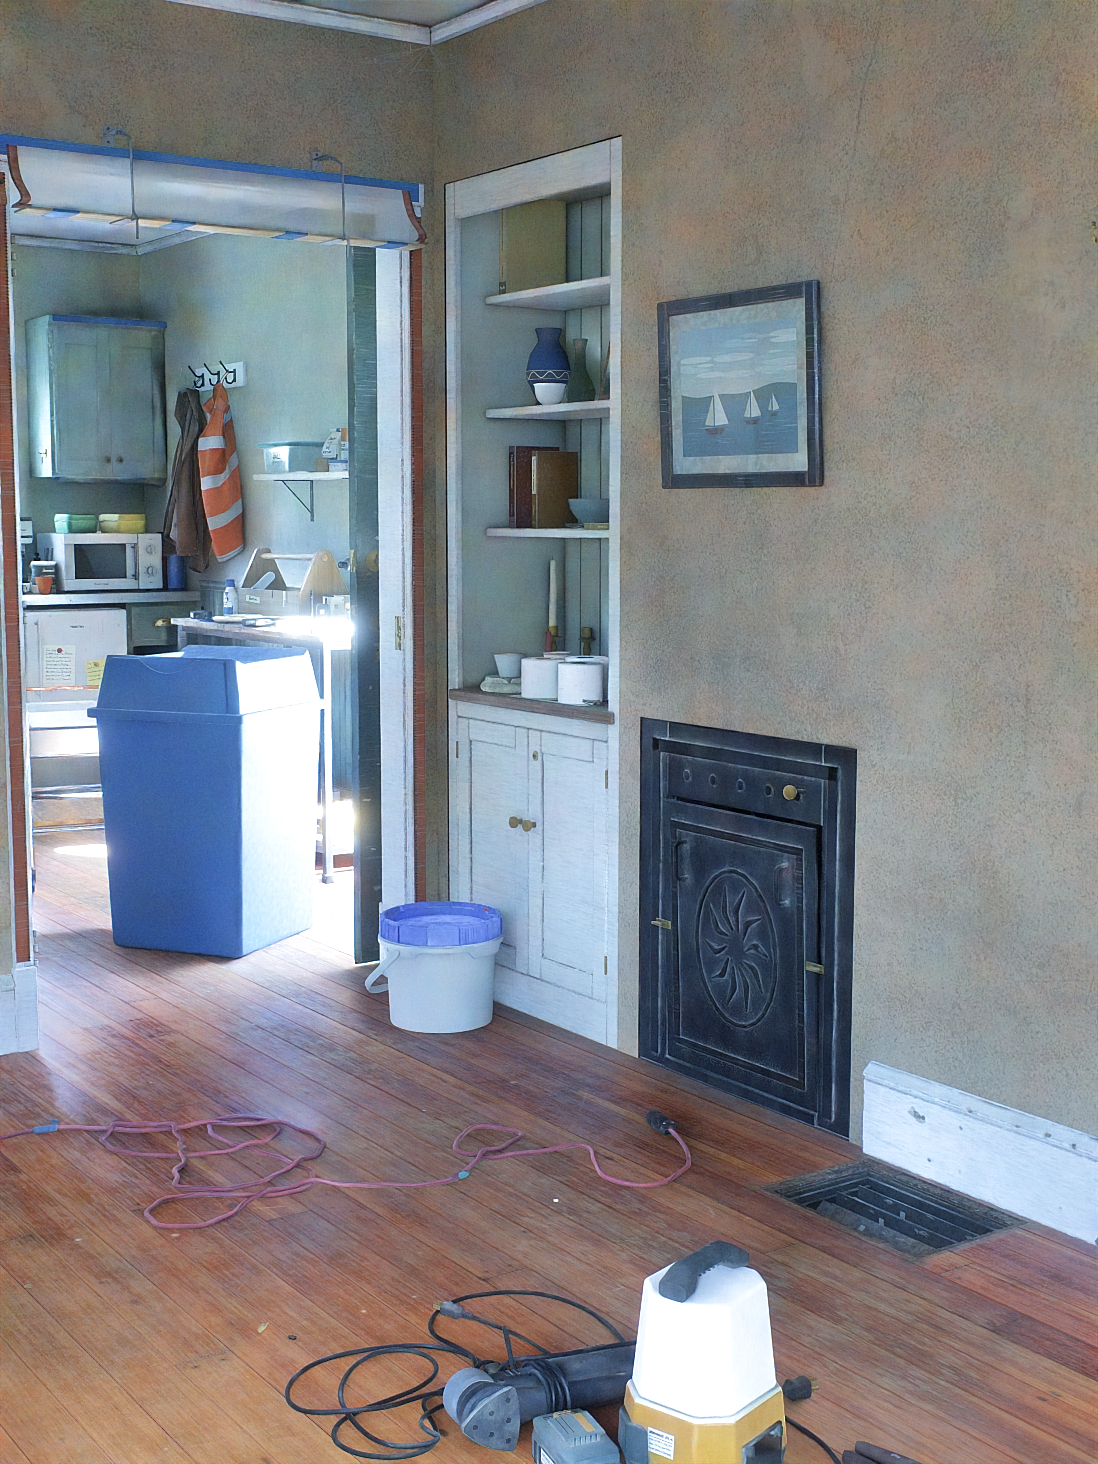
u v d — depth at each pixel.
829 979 3.733
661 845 4.169
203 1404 2.623
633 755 4.230
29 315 8.329
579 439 4.946
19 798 4.271
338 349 7.079
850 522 3.604
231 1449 2.497
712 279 3.894
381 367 4.846
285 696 5.363
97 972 5.086
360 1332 2.854
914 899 3.528
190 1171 3.551
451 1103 3.961
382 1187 3.467
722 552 3.925
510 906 4.716
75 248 8.407
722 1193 3.439
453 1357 2.770
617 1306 2.949
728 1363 2.318
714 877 3.993
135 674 5.236
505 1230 3.260
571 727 4.428
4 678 4.242
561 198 4.824
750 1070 3.960
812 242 3.640
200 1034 4.483
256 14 4.443
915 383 3.439
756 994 3.925
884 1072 3.604
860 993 3.667
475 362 4.813
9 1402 2.628
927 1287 3.022
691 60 3.904
